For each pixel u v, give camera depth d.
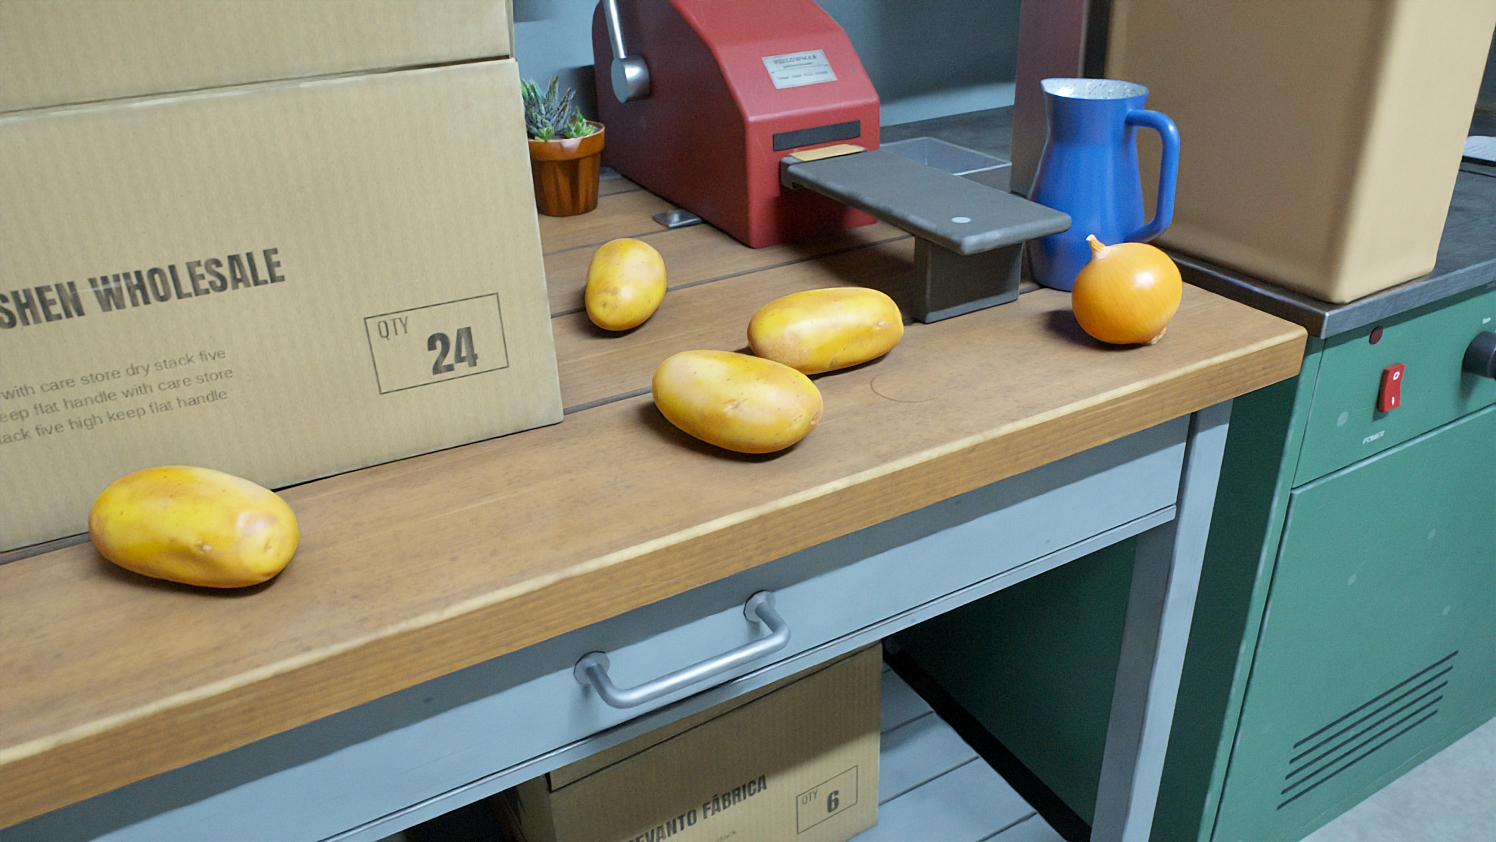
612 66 1.087
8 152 0.506
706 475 0.626
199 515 0.518
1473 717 1.322
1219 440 0.830
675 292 0.887
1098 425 0.704
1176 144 0.768
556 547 0.566
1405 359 0.909
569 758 0.642
